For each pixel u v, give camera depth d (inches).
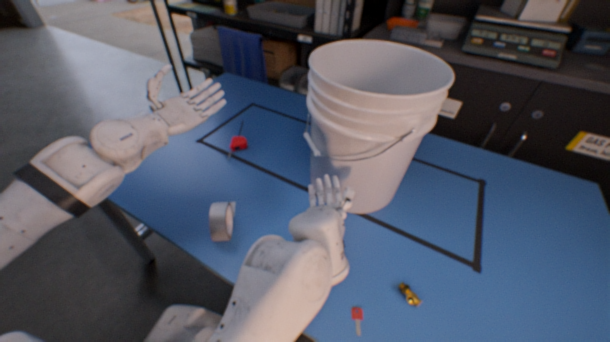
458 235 26.24
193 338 27.23
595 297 22.07
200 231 25.83
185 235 25.45
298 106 44.28
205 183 30.61
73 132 82.91
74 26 164.85
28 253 52.66
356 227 26.63
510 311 21.08
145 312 45.25
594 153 36.48
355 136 20.20
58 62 122.97
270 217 27.28
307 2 55.92
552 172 33.57
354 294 21.75
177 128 21.44
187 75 72.49
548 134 37.91
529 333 19.95
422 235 26.13
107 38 149.69
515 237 26.23
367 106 18.54
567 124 36.10
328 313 20.63
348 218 27.44
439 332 19.85
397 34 41.61
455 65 38.69
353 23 47.82
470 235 26.27
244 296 11.47
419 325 20.16
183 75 115.94
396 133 19.65
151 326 43.71
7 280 48.65
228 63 58.56
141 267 51.12
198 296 47.41
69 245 54.18
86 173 16.02
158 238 55.90
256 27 52.22
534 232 26.73
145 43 145.15
